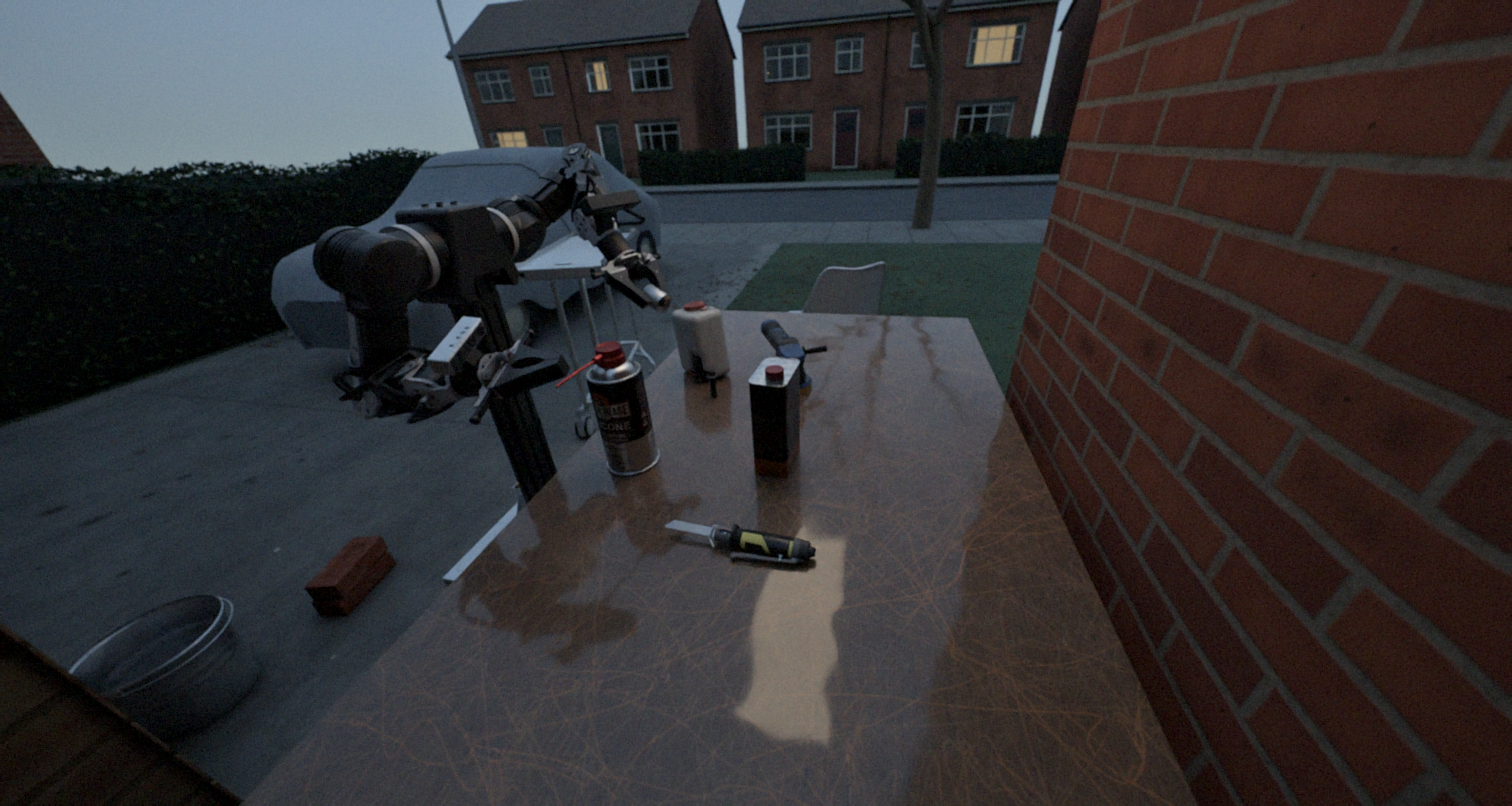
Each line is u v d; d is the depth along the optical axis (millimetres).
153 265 3334
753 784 438
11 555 1813
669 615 599
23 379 2857
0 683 453
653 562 676
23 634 1499
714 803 426
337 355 3524
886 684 512
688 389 1146
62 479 2249
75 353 3033
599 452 925
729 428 982
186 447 2458
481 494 2015
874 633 565
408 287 702
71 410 2900
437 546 1759
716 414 1035
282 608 1544
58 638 1480
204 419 2722
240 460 2328
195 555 1771
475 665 551
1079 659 527
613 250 886
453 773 456
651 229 5178
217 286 3643
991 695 497
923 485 798
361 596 1554
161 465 2319
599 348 779
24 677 466
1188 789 421
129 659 1224
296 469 2239
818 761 452
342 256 641
